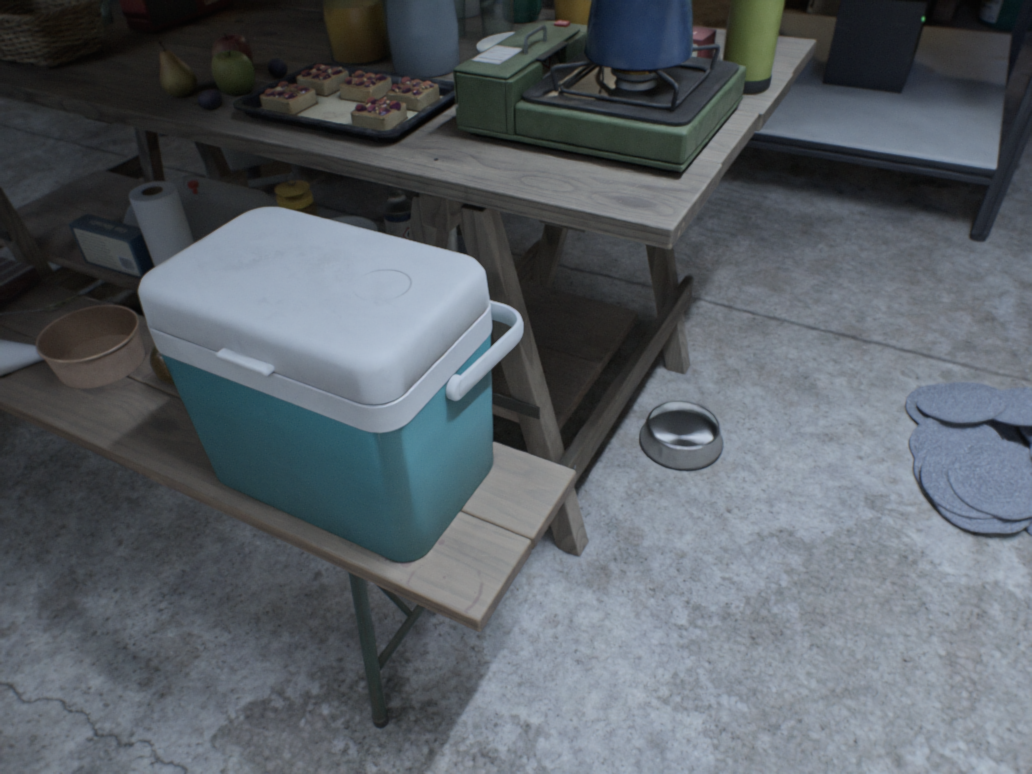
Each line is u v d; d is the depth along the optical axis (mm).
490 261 1153
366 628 1094
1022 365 1882
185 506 1613
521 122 1059
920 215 2461
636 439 1726
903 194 2572
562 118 1026
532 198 976
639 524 1542
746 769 1176
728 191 2625
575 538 1459
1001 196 2227
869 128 2409
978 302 2089
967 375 1860
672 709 1250
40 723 1263
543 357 1536
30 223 2032
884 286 2160
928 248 2307
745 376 1881
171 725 1254
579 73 1112
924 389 1808
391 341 755
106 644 1371
